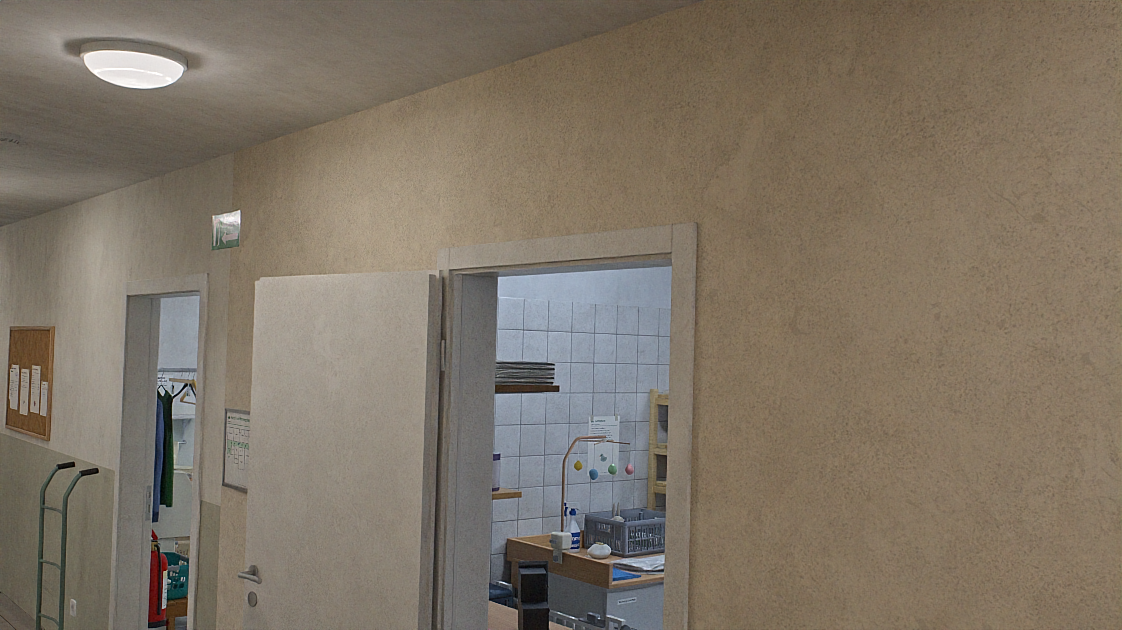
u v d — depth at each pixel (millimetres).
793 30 2210
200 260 4731
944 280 1920
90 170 5090
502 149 2992
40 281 6877
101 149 4519
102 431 5730
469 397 3184
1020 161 1820
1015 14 1837
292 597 3495
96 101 3609
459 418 3157
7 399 7359
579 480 5348
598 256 2635
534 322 5174
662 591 4735
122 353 5480
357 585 3283
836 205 2109
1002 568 1814
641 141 2552
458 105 3174
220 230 4556
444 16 2580
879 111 2041
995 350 1840
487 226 3032
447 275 3158
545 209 2829
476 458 3198
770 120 2248
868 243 2048
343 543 3335
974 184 1883
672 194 2464
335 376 3397
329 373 3418
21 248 7311
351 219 3661
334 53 2934
